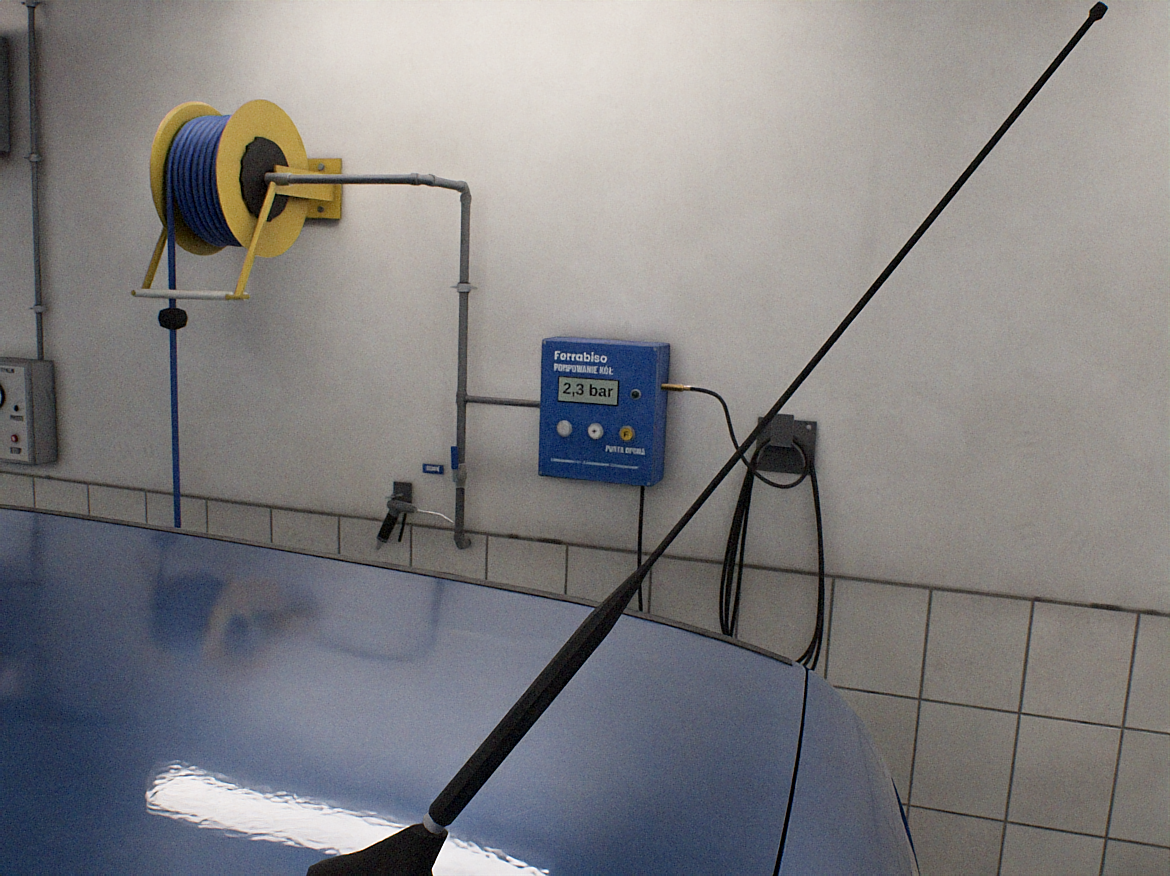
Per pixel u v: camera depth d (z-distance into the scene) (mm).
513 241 2303
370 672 795
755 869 608
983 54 1947
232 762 632
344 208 2425
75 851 525
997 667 2094
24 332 2793
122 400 2714
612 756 706
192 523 2693
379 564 1118
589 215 2239
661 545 442
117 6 2553
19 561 1009
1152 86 1862
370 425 2483
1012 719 2098
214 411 2623
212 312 2584
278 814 579
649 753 721
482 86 2275
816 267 2102
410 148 2351
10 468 2878
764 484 2199
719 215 2150
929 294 2040
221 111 2497
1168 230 1887
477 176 2309
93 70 2602
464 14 2265
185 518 2698
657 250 2202
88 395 2749
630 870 577
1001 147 1960
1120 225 1912
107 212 2647
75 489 2807
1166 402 1929
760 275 2141
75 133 2647
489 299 2340
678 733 762
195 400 2638
